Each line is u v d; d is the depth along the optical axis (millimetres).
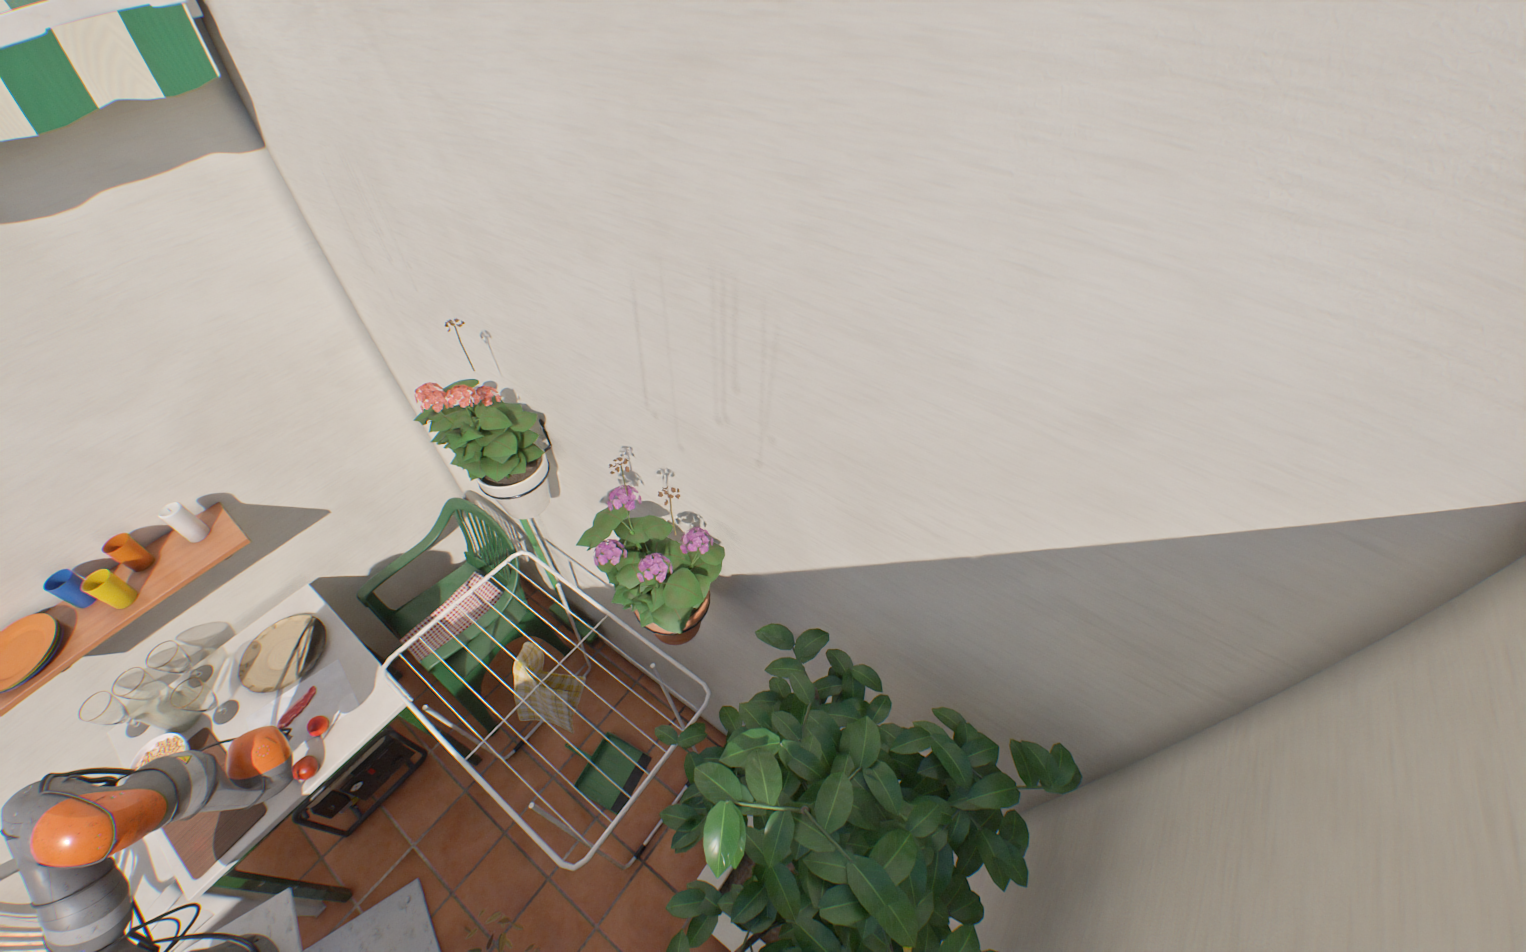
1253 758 524
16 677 1088
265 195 1288
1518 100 223
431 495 2159
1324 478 396
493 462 1124
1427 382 321
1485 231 262
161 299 1203
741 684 1624
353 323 1619
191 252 1213
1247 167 317
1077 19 321
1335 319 335
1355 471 379
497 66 637
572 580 2072
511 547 1875
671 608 971
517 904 1783
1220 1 277
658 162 591
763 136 500
